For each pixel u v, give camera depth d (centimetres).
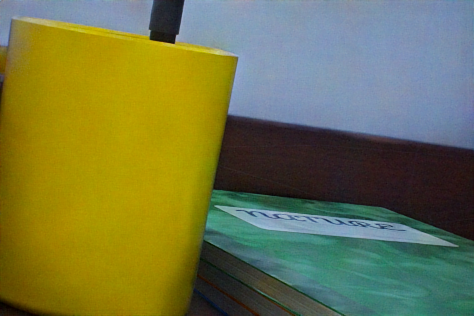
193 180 41.9
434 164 70.7
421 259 51.9
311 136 67.4
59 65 40.1
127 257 40.8
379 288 43.9
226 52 42.3
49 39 40.3
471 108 73.1
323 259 47.8
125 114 40.0
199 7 65.7
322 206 63.5
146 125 40.2
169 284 42.1
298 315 41.0
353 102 70.0
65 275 40.6
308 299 40.7
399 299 42.5
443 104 72.3
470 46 72.4
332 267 46.4
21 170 41.0
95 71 39.8
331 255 49.1
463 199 71.8
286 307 41.7
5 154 41.7
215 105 42.0
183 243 42.2
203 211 43.0
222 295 47.2
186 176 41.5
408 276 47.3
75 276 40.6
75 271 40.6
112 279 40.8
